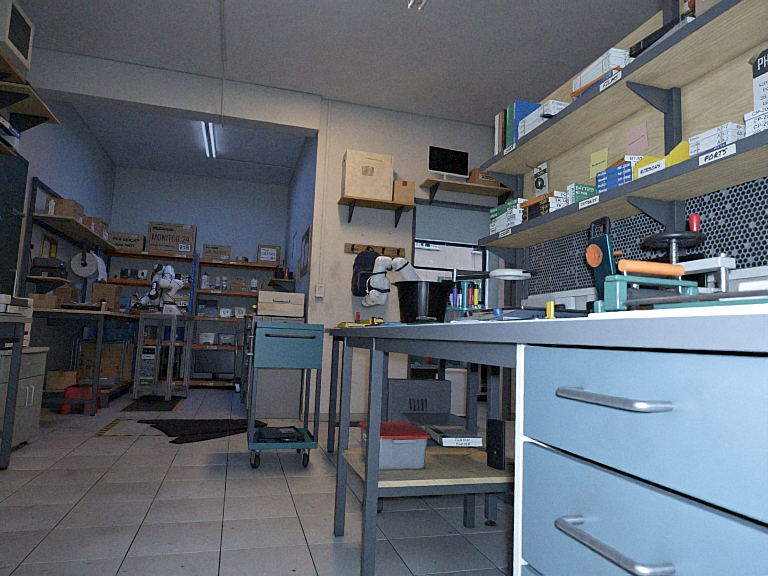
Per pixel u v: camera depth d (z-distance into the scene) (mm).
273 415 4538
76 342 5852
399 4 3395
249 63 4218
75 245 5491
